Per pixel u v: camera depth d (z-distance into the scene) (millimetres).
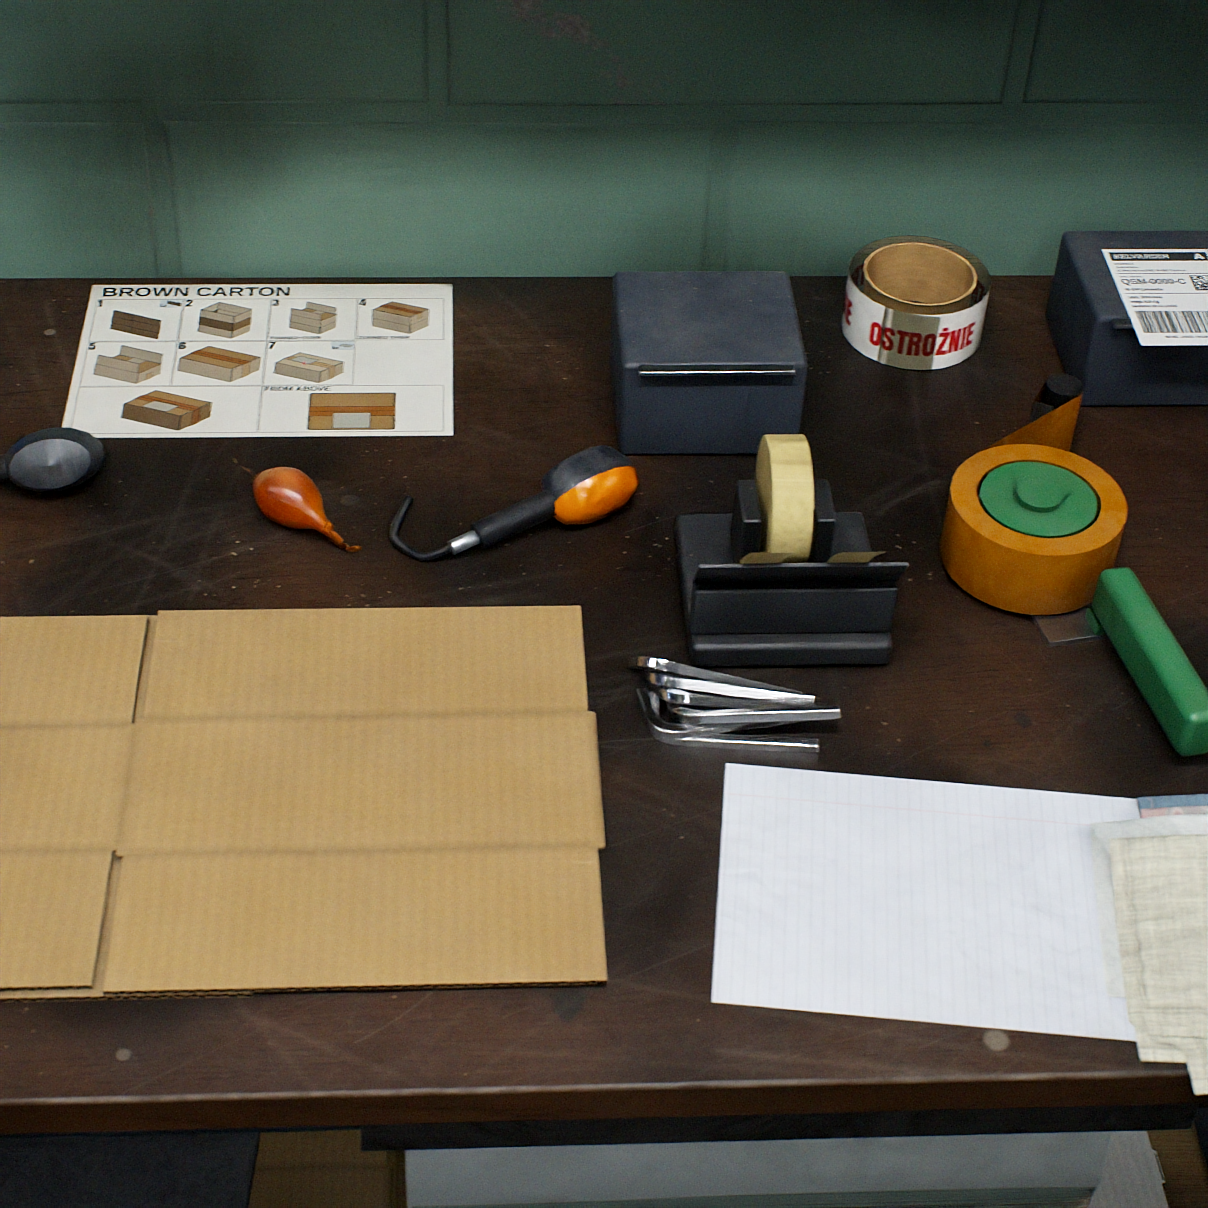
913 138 1515
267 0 1420
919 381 1488
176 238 1541
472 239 1553
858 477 1406
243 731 1207
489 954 1095
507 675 1247
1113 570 1274
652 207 1542
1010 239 1577
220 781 1178
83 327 1505
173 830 1151
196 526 1349
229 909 1112
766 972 1101
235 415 1434
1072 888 1149
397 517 1345
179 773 1182
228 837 1148
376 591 1309
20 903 1110
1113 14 1458
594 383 1474
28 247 1538
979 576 1301
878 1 1442
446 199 1529
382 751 1199
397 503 1372
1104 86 1495
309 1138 1612
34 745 1194
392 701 1228
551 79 1468
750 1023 1077
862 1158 1205
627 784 1196
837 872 1152
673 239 1561
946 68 1478
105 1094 1034
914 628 1299
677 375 1361
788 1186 1216
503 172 1517
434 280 1562
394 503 1372
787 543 1258
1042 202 1557
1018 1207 1595
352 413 1440
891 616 1256
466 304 1540
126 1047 1055
